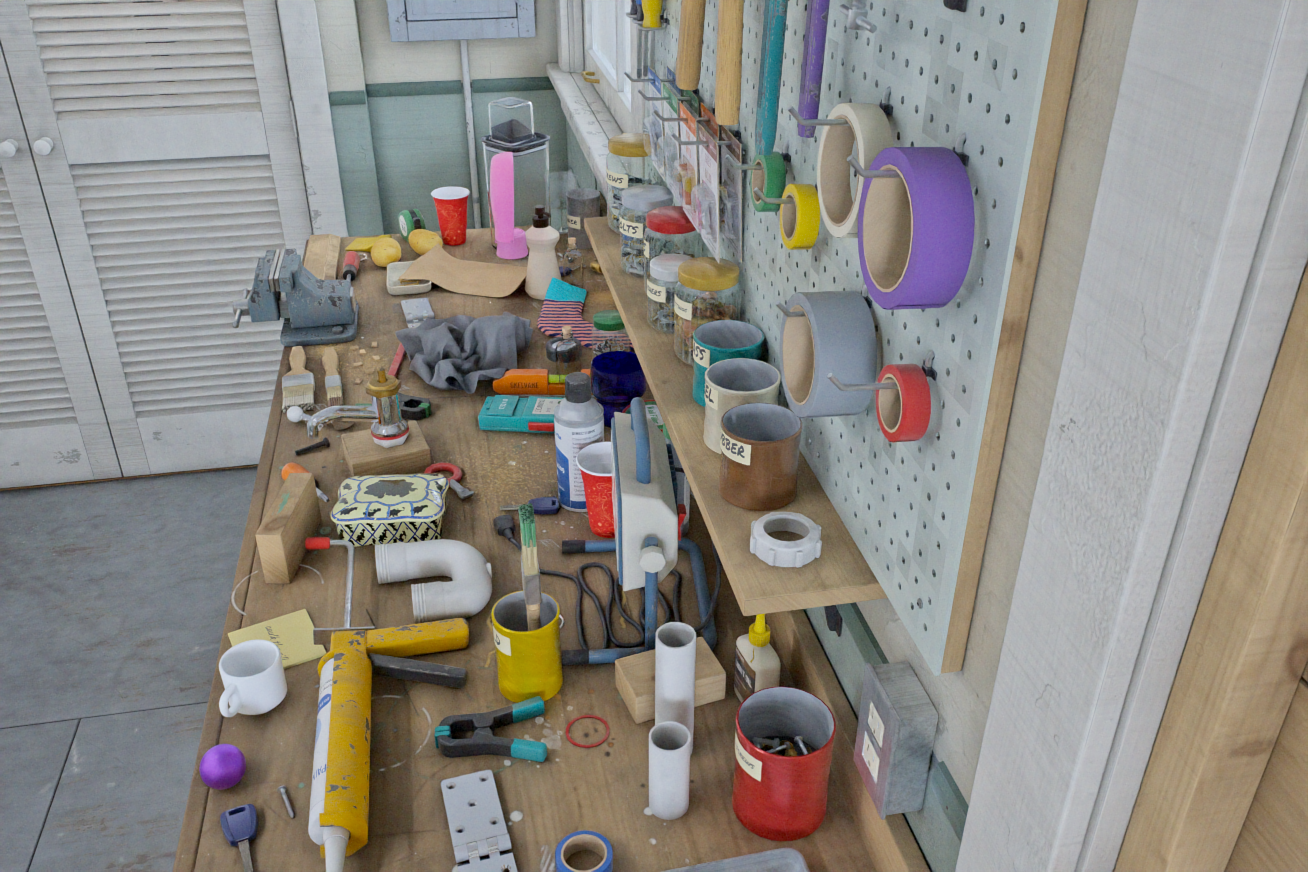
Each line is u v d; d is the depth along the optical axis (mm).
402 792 1089
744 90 1184
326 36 2745
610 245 1629
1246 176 467
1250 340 505
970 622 809
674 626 1081
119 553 2930
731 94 1107
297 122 2813
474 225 3127
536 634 1148
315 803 1016
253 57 2738
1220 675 571
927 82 745
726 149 1248
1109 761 646
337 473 1592
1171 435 531
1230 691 566
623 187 1622
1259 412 528
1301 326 494
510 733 1157
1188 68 492
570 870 988
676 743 1058
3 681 2511
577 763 1121
